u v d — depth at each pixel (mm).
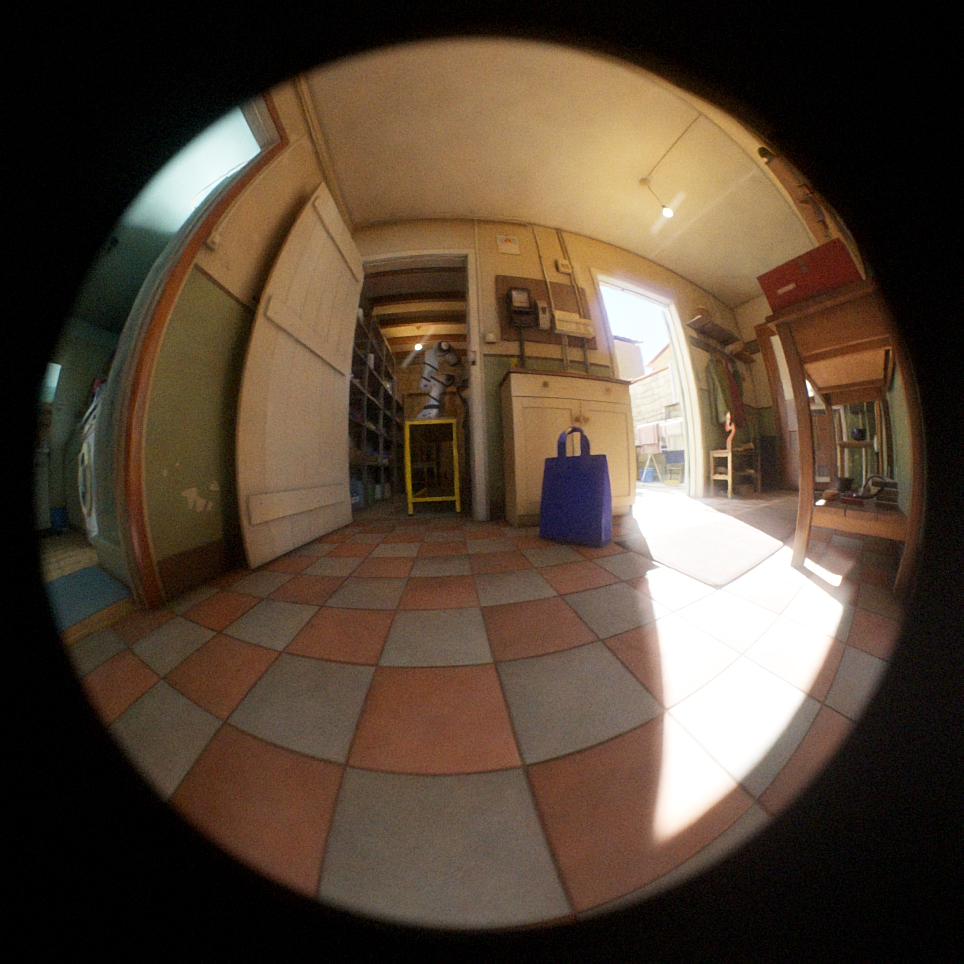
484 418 1558
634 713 200
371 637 416
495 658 368
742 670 176
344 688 269
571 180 925
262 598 485
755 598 322
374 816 80
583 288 1573
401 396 4404
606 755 150
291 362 858
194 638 234
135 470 231
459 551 985
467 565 830
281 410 836
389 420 3558
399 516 1829
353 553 946
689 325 1726
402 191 1052
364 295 1975
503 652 383
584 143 519
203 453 527
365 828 62
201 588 427
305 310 871
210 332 449
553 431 1331
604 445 1372
